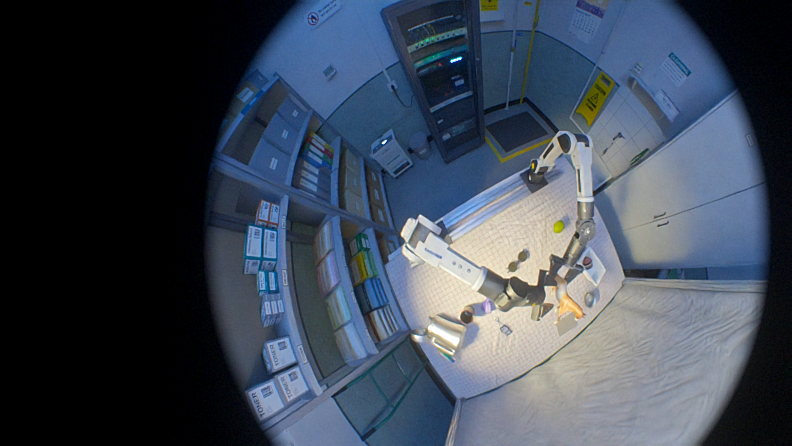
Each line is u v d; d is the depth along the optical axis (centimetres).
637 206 78.8
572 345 61.8
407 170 175.2
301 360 15.8
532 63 123.9
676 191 40.7
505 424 36.5
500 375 63.2
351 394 41.2
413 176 173.3
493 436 31.9
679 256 47.7
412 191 170.0
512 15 58.5
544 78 129.9
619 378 26.5
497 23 65.6
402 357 110.4
